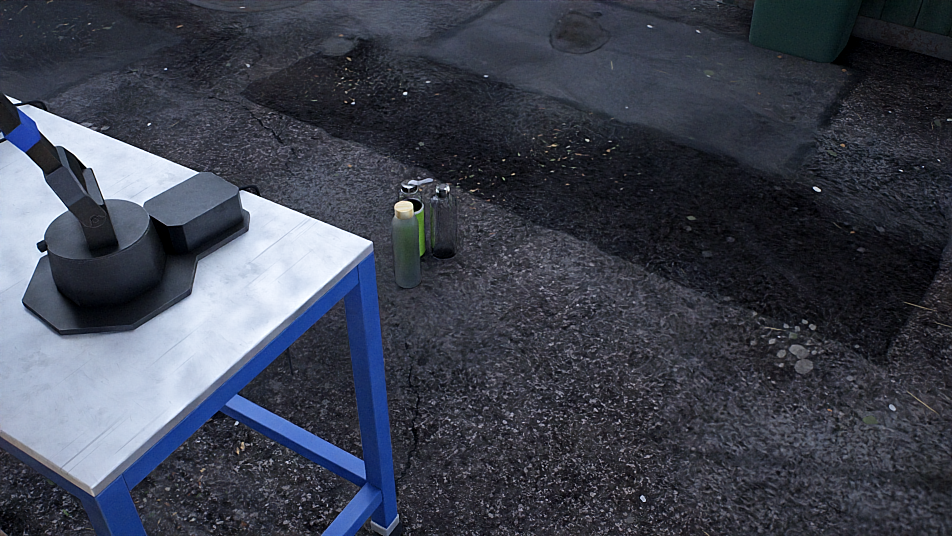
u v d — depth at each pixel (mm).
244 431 1863
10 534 1668
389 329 2105
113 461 906
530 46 3291
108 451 916
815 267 2288
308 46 3288
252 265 1153
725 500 1730
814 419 1891
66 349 1032
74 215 1001
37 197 1271
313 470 1785
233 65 3167
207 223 1164
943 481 1766
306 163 2668
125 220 1091
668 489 1750
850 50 3270
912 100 2976
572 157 2696
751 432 1863
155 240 1104
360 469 1531
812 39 3153
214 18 3480
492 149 2731
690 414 1901
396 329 2105
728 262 2304
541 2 3607
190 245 1156
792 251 2340
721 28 3416
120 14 3508
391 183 2585
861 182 2593
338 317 2138
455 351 2048
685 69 3148
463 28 3411
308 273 1140
